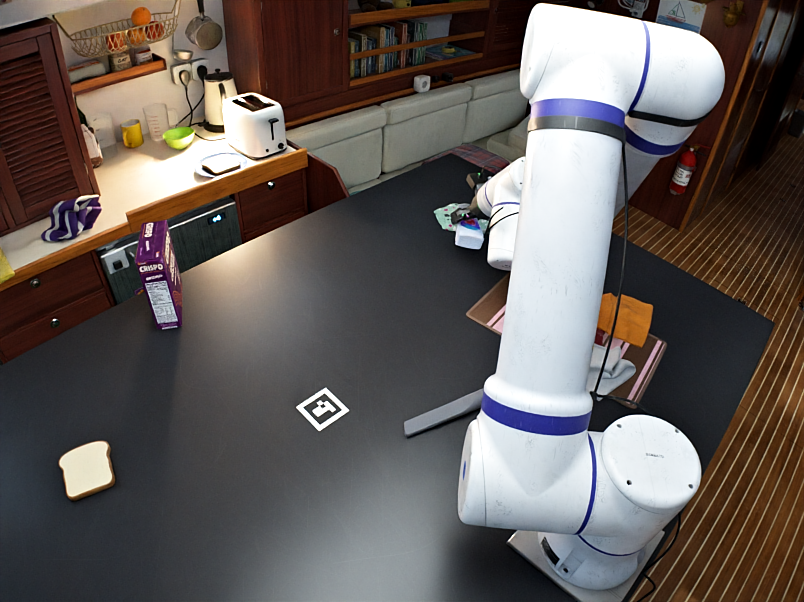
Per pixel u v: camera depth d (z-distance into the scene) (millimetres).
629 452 688
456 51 2856
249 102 1847
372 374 1157
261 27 1871
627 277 1476
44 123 1399
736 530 1767
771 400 2272
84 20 1622
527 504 677
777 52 3070
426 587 812
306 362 1172
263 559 831
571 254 643
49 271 1438
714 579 1623
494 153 3036
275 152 1896
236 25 1950
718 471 1975
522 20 2939
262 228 1971
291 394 1102
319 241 1523
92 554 798
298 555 842
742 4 2417
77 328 1203
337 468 976
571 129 625
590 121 617
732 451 2051
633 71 609
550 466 669
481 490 680
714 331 1320
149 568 795
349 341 1229
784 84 3915
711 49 600
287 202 1989
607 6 3041
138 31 1584
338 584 808
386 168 2701
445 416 1057
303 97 2194
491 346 1240
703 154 2963
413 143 2712
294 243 1509
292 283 1375
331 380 1138
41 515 837
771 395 2297
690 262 3109
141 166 1824
